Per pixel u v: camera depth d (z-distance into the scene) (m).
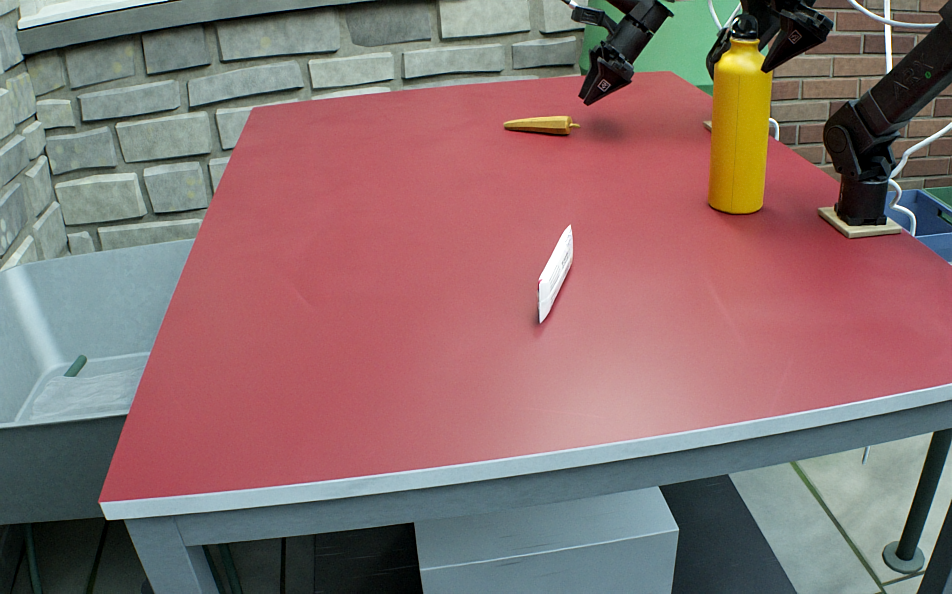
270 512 0.644
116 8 2.022
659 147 1.291
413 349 0.789
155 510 0.614
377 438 0.670
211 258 0.998
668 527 1.232
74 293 1.791
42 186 2.107
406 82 2.307
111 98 2.145
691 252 0.949
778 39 0.924
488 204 1.105
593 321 0.820
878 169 0.953
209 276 0.953
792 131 2.583
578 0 2.263
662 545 1.237
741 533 1.414
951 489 1.780
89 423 1.145
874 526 1.706
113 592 1.626
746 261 0.923
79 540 1.766
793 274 0.890
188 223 2.363
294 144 1.400
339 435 0.675
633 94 1.587
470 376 0.744
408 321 0.837
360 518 0.660
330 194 1.170
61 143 2.176
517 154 1.284
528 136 1.365
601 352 0.769
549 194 1.127
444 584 1.202
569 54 2.333
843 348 0.752
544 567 1.218
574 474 0.673
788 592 1.282
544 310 0.820
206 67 2.179
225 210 1.141
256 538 0.655
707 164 1.214
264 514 0.644
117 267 1.800
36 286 1.774
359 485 0.632
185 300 0.902
